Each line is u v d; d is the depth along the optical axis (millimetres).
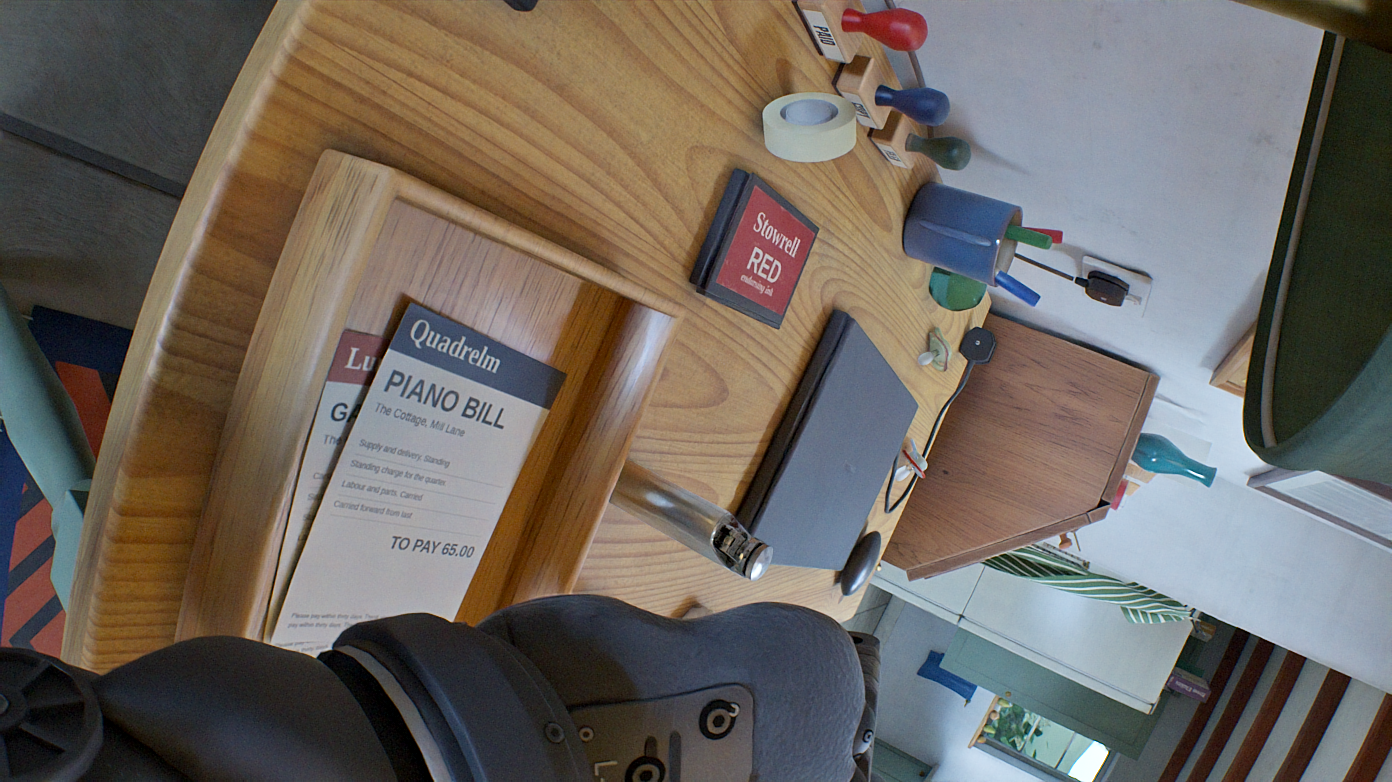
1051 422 1204
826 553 827
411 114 261
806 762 158
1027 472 1207
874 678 190
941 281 897
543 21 293
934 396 1075
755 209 458
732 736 147
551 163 330
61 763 62
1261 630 1745
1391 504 1112
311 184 235
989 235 674
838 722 163
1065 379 1206
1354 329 184
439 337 303
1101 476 1154
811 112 455
